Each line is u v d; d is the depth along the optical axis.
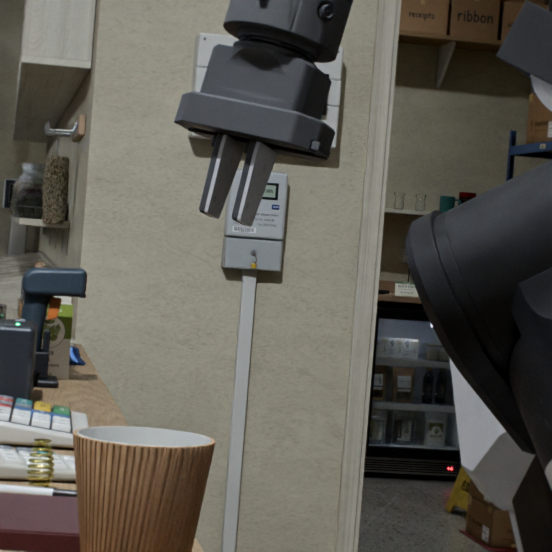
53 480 1.562
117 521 1.101
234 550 3.710
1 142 7.926
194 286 3.692
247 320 3.694
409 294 7.897
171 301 3.684
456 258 0.697
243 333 3.694
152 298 3.676
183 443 1.181
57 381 2.435
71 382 2.542
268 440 3.736
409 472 7.880
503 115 8.371
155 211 3.669
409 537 6.331
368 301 3.753
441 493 7.530
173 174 3.673
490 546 6.219
